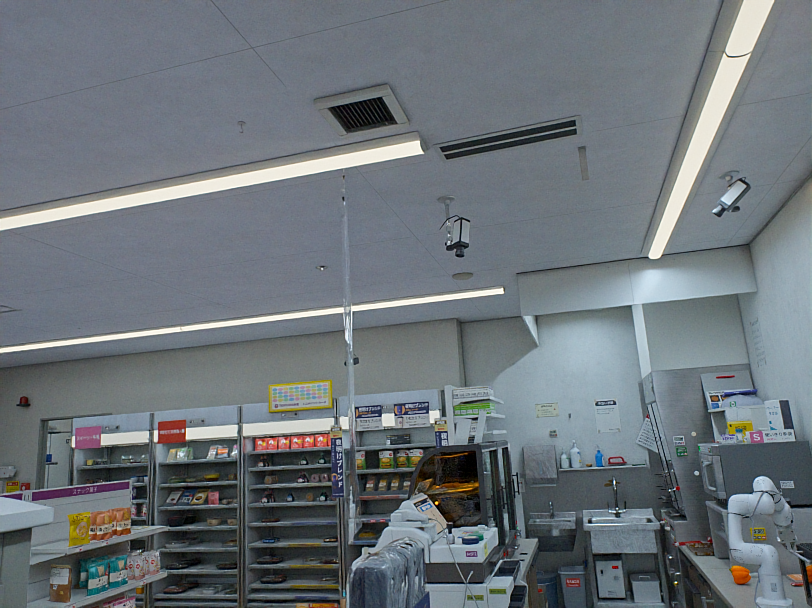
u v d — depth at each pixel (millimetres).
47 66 1792
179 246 3410
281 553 5639
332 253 3696
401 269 4128
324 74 1910
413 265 4051
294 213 3029
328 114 2100
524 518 5633
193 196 2758
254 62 1830
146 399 6672
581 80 2025
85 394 6902
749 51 1853
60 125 2110
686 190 2917
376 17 1667
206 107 2053
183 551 5467
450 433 4926
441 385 5815
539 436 5740
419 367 5908
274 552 5659
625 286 4178
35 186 2565
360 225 3250
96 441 5813
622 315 5751
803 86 2143
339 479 5098
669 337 4499
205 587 5619
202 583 5791
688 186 2869
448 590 2560
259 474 5649
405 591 1472
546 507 5600
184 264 3739
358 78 1941
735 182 2743
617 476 5489
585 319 5835
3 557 567
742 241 3949
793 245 3248
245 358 6441
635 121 2318
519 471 5727
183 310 4934
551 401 5772
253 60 1820
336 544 5104
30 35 1658
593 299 4219
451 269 4201
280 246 3511
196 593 5406
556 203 3102
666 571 5239
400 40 1769
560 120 2267
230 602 5278
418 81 1977
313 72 1896
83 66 1801
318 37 1735
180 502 5632
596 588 4985
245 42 1738
